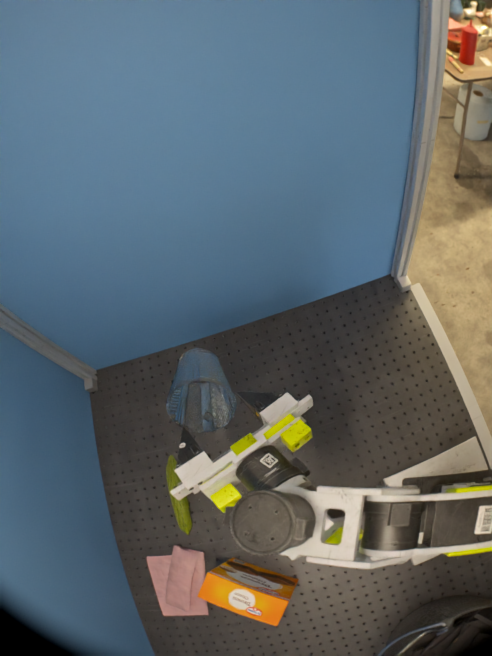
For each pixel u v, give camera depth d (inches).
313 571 24.38
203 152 20.36
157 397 35.05
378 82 19.29
